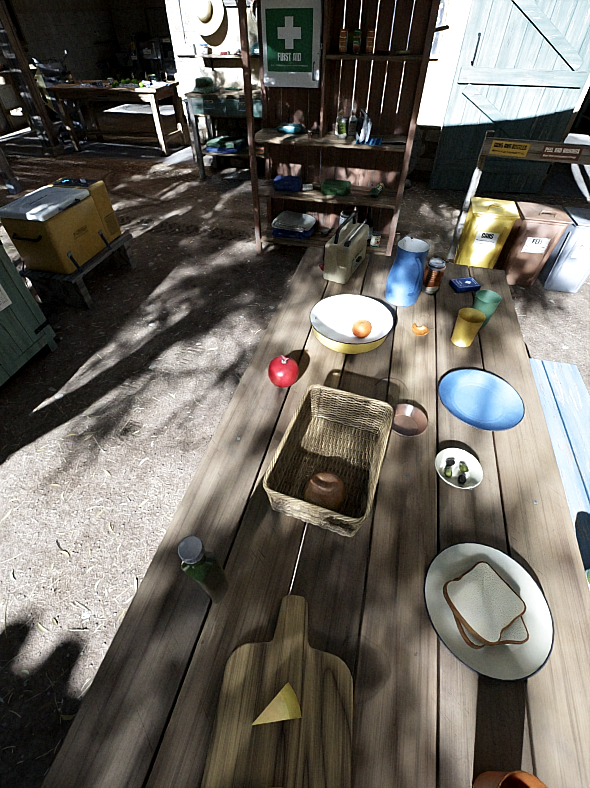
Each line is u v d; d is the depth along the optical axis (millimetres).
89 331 2412
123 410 1942
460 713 540
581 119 6421
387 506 771
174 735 526
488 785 444
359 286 1365
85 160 5172
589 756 502
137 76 9164
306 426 896
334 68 2376
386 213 2954
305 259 1510
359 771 498
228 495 791
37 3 6695
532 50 3218
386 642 605
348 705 535
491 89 3458
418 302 1291
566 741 514
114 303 2638
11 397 2011
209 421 1887
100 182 2498
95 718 538
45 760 1024
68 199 2273
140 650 598
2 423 1885
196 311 2557
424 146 4135
